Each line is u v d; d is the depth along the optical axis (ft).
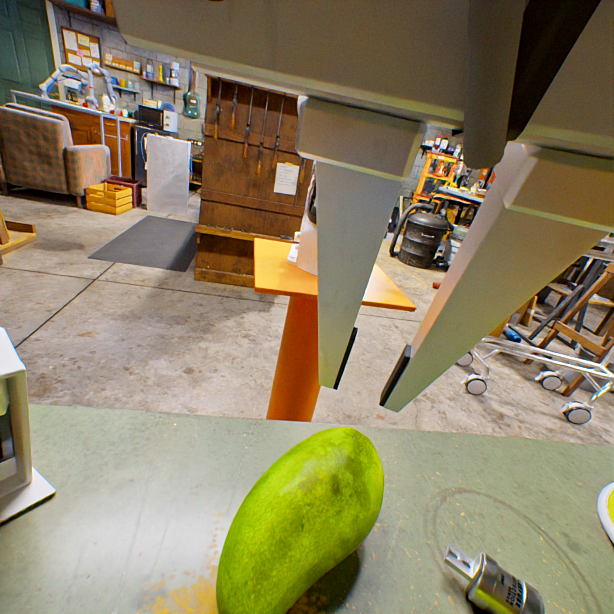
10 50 16.174
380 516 0.875
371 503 0.733
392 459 1.050
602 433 6.021
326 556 0.656
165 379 5.079
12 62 16.352
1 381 0.566
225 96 6.912
